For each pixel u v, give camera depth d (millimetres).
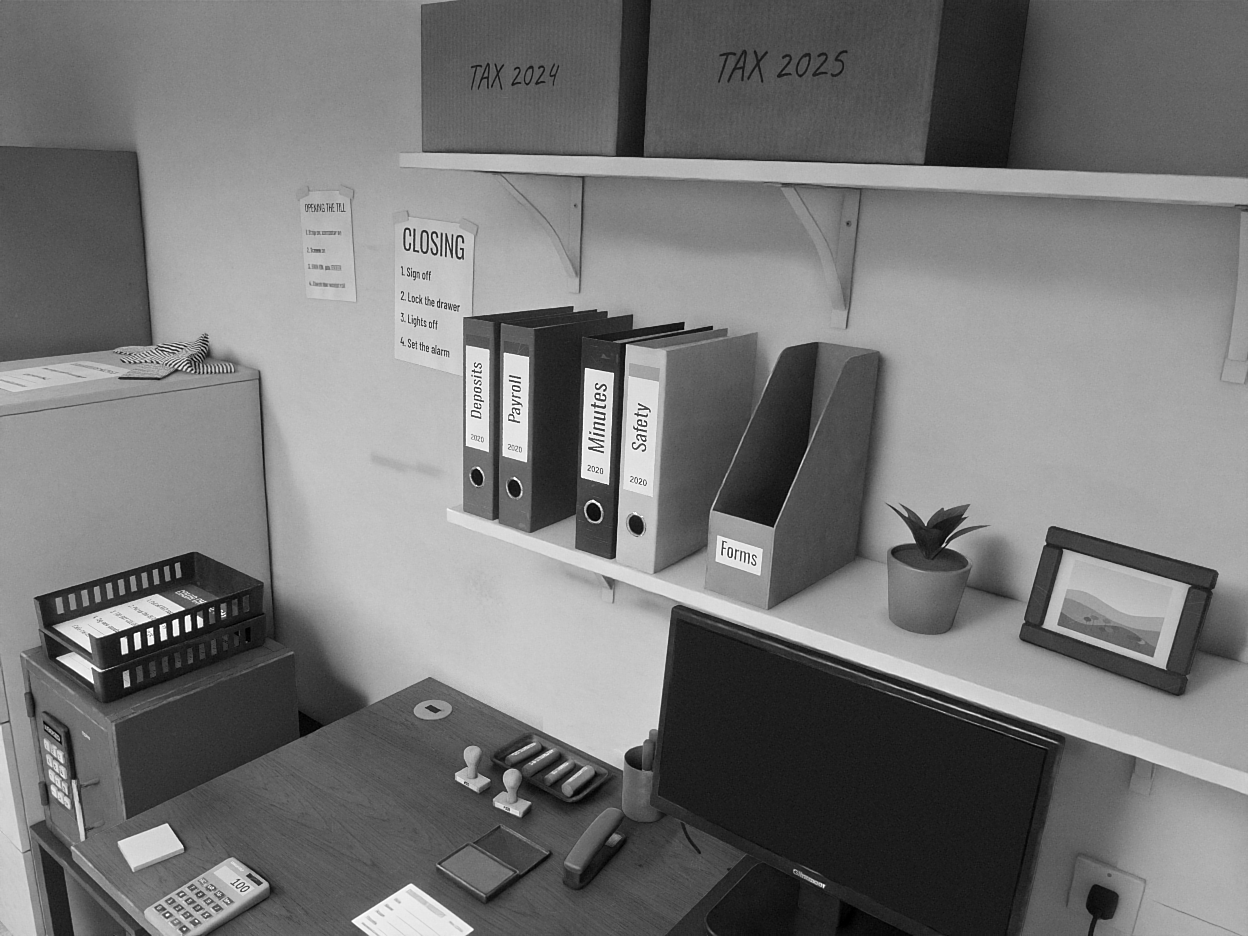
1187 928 1206
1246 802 1136
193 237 2299
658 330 1422
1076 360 1158
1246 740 940
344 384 2048
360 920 1371
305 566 2279
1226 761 902
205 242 2271
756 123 1068
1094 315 1136
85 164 2291
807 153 1037
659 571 1297
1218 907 1178
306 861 1485
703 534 1384
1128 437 1140
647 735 1712
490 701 1959
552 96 1233
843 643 1121
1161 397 1110
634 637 1685
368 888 1435
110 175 2343
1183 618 1015
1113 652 1063
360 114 1852
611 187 1526
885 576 1315
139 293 2461
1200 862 1181
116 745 1625
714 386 1324
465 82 1319
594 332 1453
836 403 1218
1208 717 981
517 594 1846
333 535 2182
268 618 2392
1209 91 1022
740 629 1228
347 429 2072
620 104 1178
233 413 2200
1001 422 1228
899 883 1129
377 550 2092
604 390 1275
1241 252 928
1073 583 1102
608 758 1783
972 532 1279
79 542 1977
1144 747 937
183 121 2230
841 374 1211
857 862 1159
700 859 1534
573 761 1766
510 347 1364
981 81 1028
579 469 1329
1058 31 1099
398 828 1573
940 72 944
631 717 1727
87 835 1804
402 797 1653
